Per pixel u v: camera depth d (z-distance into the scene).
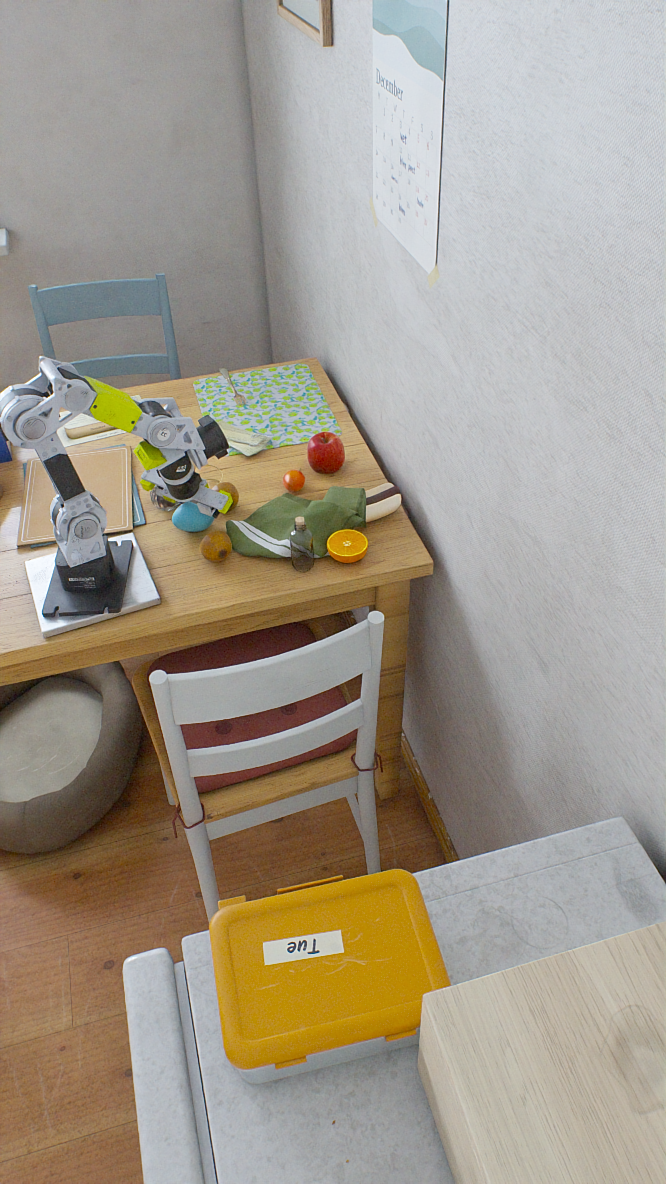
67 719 2.188
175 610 1.455
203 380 2.032
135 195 2.421
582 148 0.848
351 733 1.581
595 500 0.966
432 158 1.206
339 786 1.568
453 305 1.249
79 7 2.116
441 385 1.364
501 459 1.196
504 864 0.968
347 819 1.999
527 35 0.903
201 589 1.492
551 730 1.221
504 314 1.093
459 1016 0.690
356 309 1.748
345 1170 0.757
